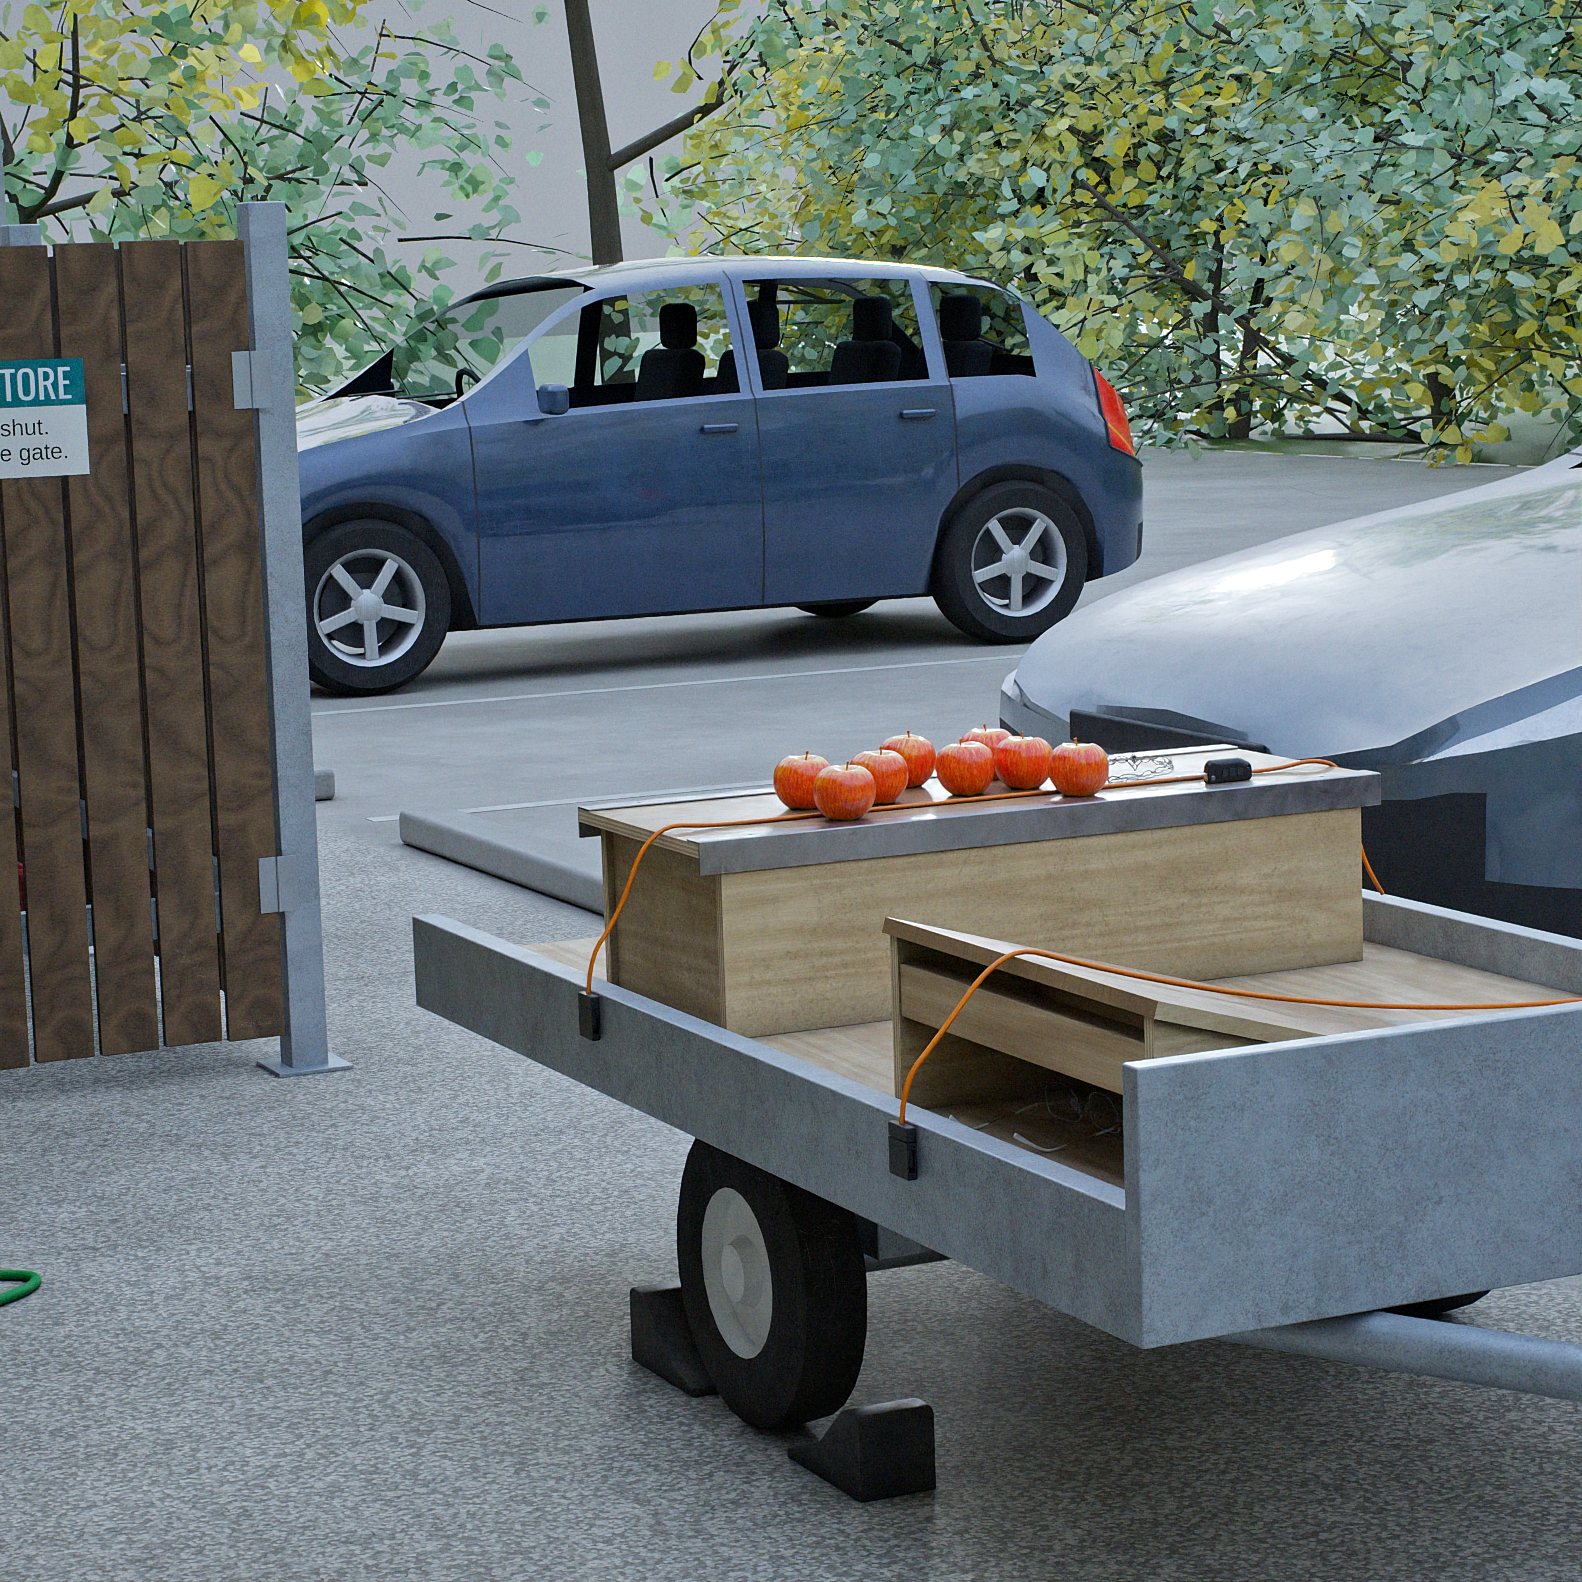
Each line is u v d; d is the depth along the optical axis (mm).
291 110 44852
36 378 6489
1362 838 6078
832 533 13808
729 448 13606
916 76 30722
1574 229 21858
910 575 13982
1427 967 5024
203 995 6734
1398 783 6002
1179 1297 3551
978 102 29607
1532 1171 3711
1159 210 29395
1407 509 7696
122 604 6596
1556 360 23161
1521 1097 3696
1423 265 23415
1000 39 31790
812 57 30816
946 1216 3890
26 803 6561
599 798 10335
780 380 13943
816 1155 4169
